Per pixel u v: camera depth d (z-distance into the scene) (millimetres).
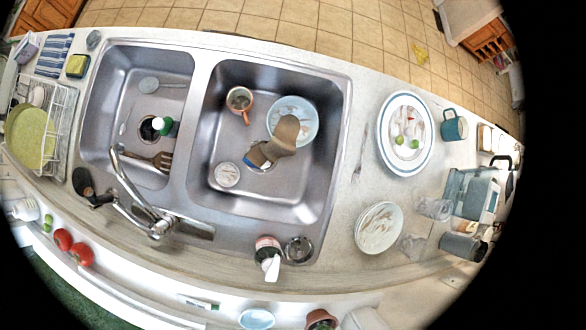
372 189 553
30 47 554
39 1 931
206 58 601
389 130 553
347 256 520
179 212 535
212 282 411
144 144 749
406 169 527
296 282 444
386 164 526
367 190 552
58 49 608
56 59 601
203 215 535
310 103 709
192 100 582
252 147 756
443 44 1664
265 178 739
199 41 612
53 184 516
